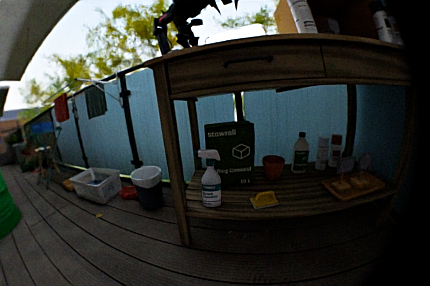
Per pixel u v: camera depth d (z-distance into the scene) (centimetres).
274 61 29.3
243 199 50.6
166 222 72.9
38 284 23.5
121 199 101.7
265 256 37.5
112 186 106.2
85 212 84.0
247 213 42.1
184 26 51.6
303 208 33.7
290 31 43.4
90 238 59.7
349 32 28.9
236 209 45.9
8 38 118.6
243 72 33.5
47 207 85.2
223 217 44.3
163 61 40.4
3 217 46.9
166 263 45.4
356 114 40.0
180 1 16.9
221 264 40.6
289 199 41.1
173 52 37.4
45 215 74.5
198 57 37.3
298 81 27.8
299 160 54.1
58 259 40.9
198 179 75.8
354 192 25.3
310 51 24.0
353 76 18.9
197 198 58.4
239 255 42.5
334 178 37.3
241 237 51.9
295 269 25.8
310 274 20.4
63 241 53.8
